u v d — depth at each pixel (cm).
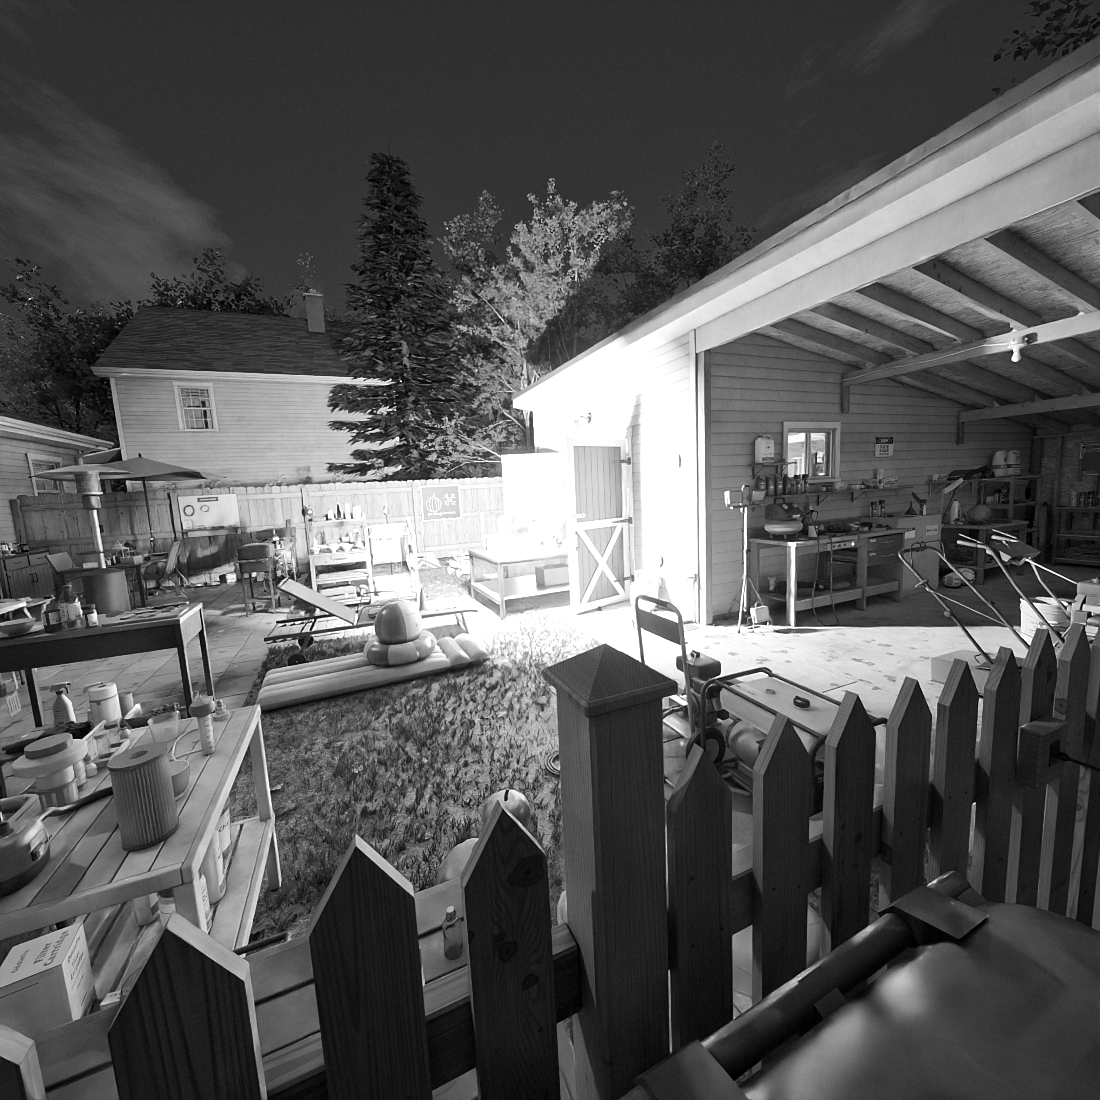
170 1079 37.1
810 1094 36.2
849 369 550.3
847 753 67.5
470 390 1722.5
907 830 75.4
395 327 1640.6
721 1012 62.1
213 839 143.7
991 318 414.0
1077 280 342.2
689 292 417.5
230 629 565.8
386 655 374.1
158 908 139.7
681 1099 37.1
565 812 54.3
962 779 81.1
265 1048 82.4
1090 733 101.7
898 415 594.6
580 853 51.3
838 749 66.6
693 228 1780.9
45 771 116.2
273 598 632.7
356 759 271.7
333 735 300.3
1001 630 429.8
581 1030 56.2
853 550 561.7
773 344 499.7
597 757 46.4
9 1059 33.1
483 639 480.7
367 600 640.6
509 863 47.4
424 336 1589.1
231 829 175.7
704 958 59.9
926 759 75.7
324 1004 41.3
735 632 461.6
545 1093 51.9
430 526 1058.5
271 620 599.6
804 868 66.2
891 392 583.9
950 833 81.2
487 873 46.5
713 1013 61.5
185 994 37.0
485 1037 48.2
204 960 37.3
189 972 37.0
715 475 485.1
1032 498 733.0
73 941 109.8
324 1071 43.6
